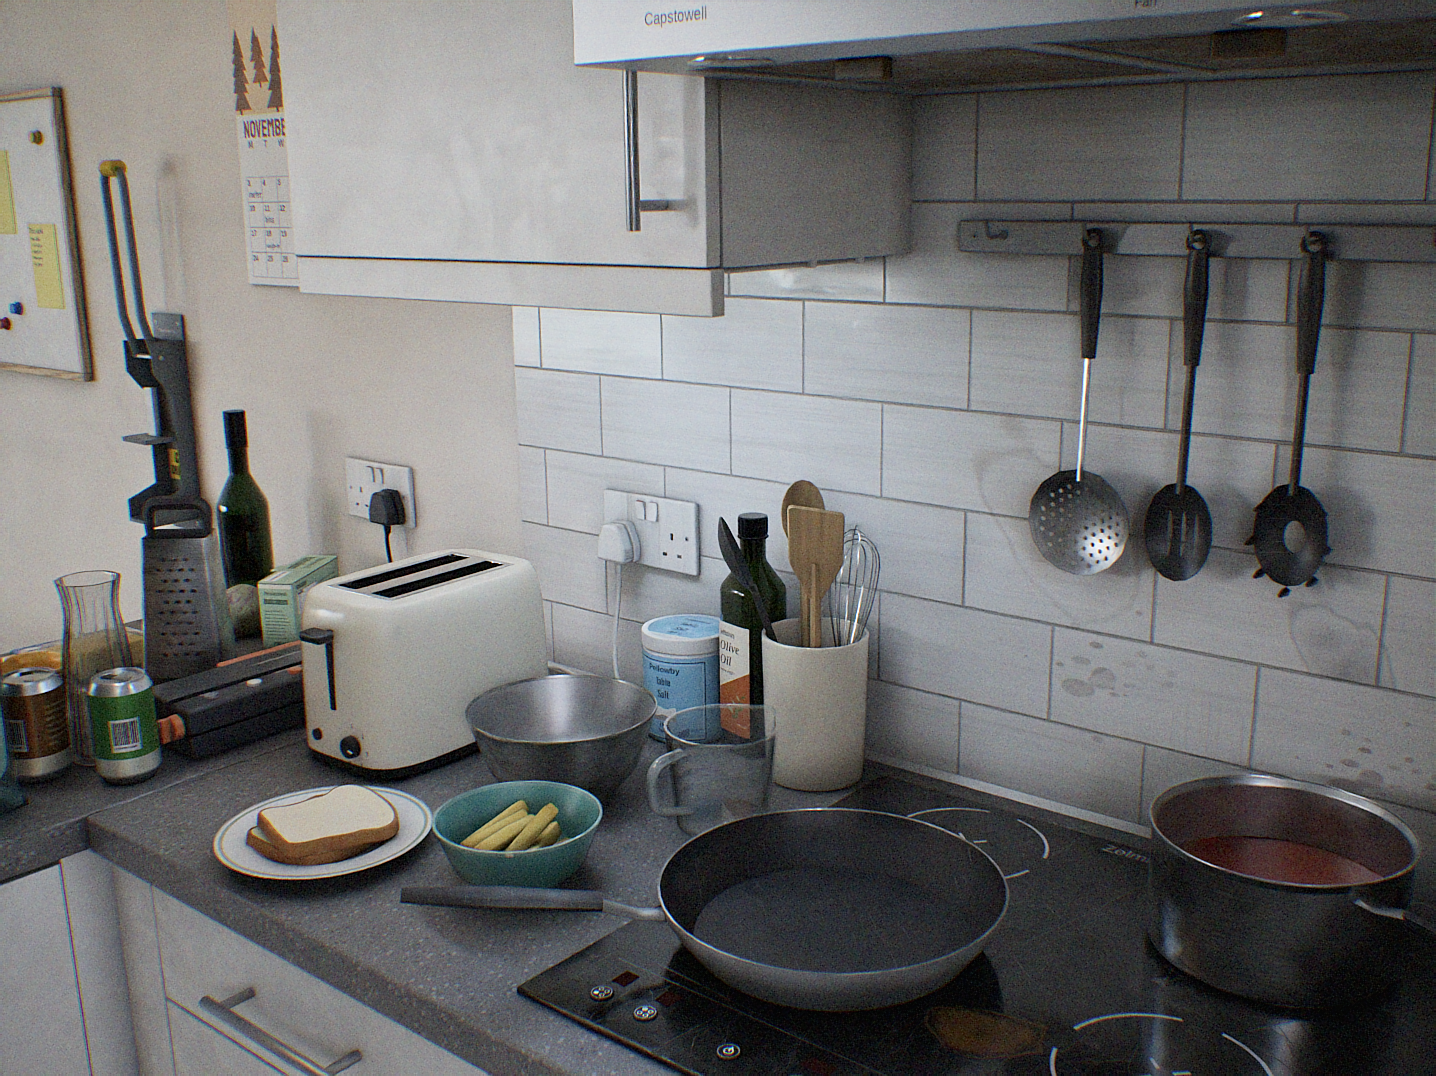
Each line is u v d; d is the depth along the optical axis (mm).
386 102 1368
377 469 1997
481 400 1851
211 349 2233
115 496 2525
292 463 2152
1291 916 1029
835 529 1367
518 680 1525
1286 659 1235
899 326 1417
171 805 1440
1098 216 1264
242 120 2056
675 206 1167
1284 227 1149
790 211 1233
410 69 1337
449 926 1198
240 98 2049
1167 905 1103
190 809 1431
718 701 1582
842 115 1272
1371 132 1108
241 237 2122
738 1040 1022
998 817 1381
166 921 1392
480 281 1339
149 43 2178
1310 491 1165
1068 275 1293
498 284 1324
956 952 1040
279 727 1626
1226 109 1175
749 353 1544
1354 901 1024
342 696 1490
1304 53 985
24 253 2538
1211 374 1228
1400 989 1073
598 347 1685
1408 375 1127
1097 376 1295
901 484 1453
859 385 1462
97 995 1462
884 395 1445
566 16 1201
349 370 2017
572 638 1815
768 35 898
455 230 1341
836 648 1419
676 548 1657
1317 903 1023
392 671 1465
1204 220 1205
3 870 1360
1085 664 1360
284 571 1967
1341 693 1210
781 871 1265
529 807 1330
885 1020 1045
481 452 1871
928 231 1375
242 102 2048
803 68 1088
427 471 1950
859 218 1316
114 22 2230
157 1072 1478
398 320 1926
